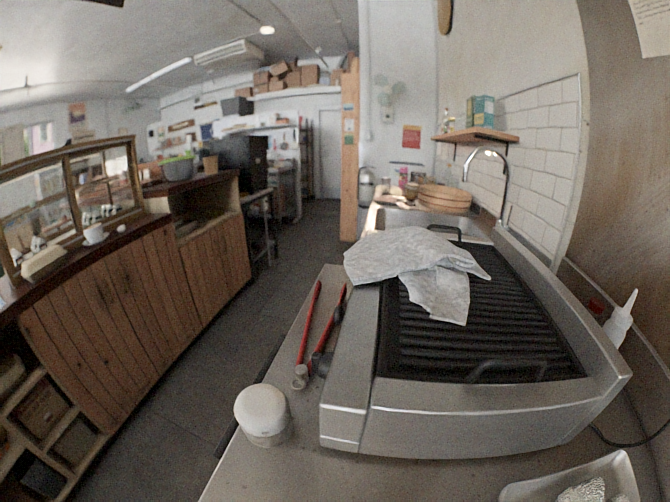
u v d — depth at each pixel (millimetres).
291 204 4082
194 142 5663
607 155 266
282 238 3334
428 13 1579
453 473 186
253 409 220
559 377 156
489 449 170
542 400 138
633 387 153
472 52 971
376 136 2408
